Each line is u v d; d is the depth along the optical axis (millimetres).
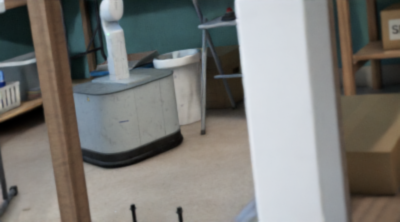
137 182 2752
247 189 2436
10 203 2808
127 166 2999
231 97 3622
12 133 4151
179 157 2981
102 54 4330
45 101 1235
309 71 396
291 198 418
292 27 396
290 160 414
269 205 428
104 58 4346
